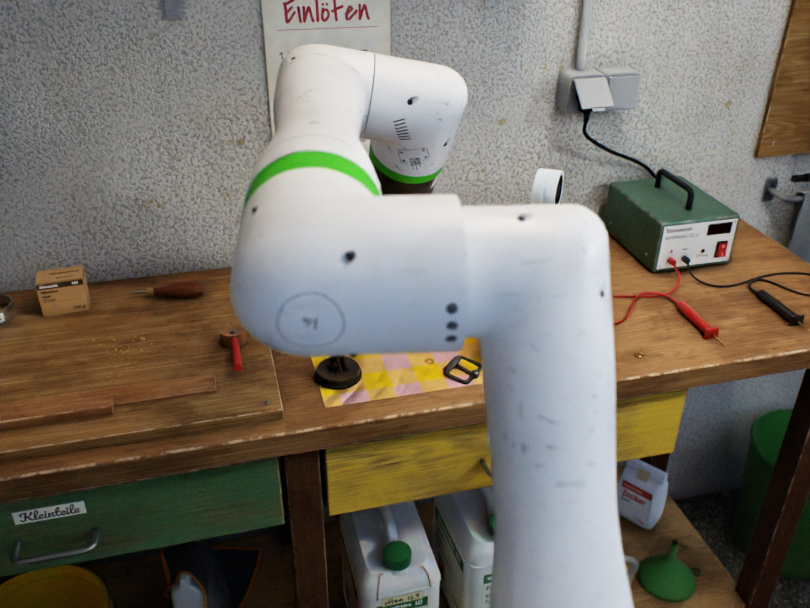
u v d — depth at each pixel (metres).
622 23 1.420
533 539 0.575
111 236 1.375
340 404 1.106
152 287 1.353
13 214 1.313
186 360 1.166
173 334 1.226
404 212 0.580
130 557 1.748
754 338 1.260
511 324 0.587
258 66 1.296
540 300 0.578
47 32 1.192
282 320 0.565
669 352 1.224
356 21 1.296
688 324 1.295
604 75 1.410
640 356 1.209
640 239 1.461
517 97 1.440
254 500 1.137
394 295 0.563
